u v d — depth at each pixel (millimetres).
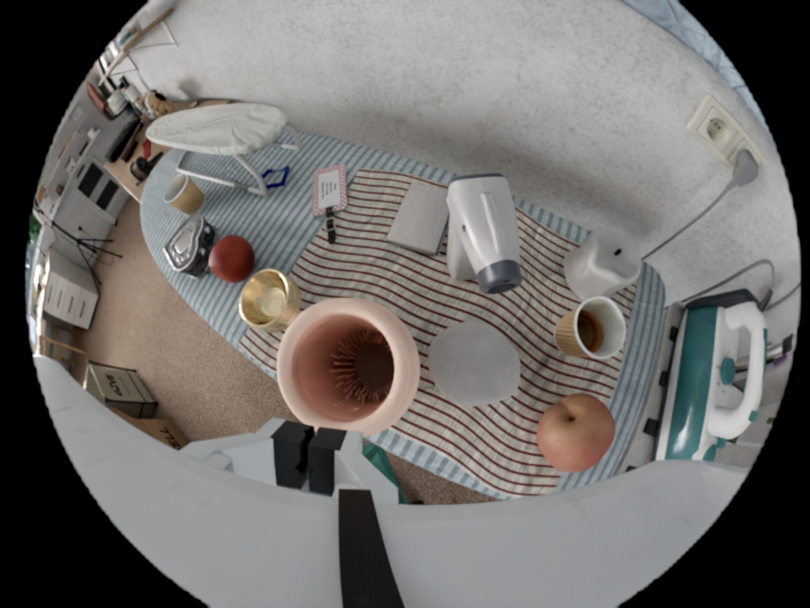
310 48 393
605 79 239
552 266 312
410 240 321
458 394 208
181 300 1326
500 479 239
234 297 333
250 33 372
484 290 172
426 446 259
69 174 911
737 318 186
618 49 189
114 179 1492
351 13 298
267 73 493
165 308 1320
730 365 180
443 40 304
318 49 392
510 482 237
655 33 132
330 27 335
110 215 1639
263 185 356
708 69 108
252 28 357
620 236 243
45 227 732
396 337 163
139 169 518
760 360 119
